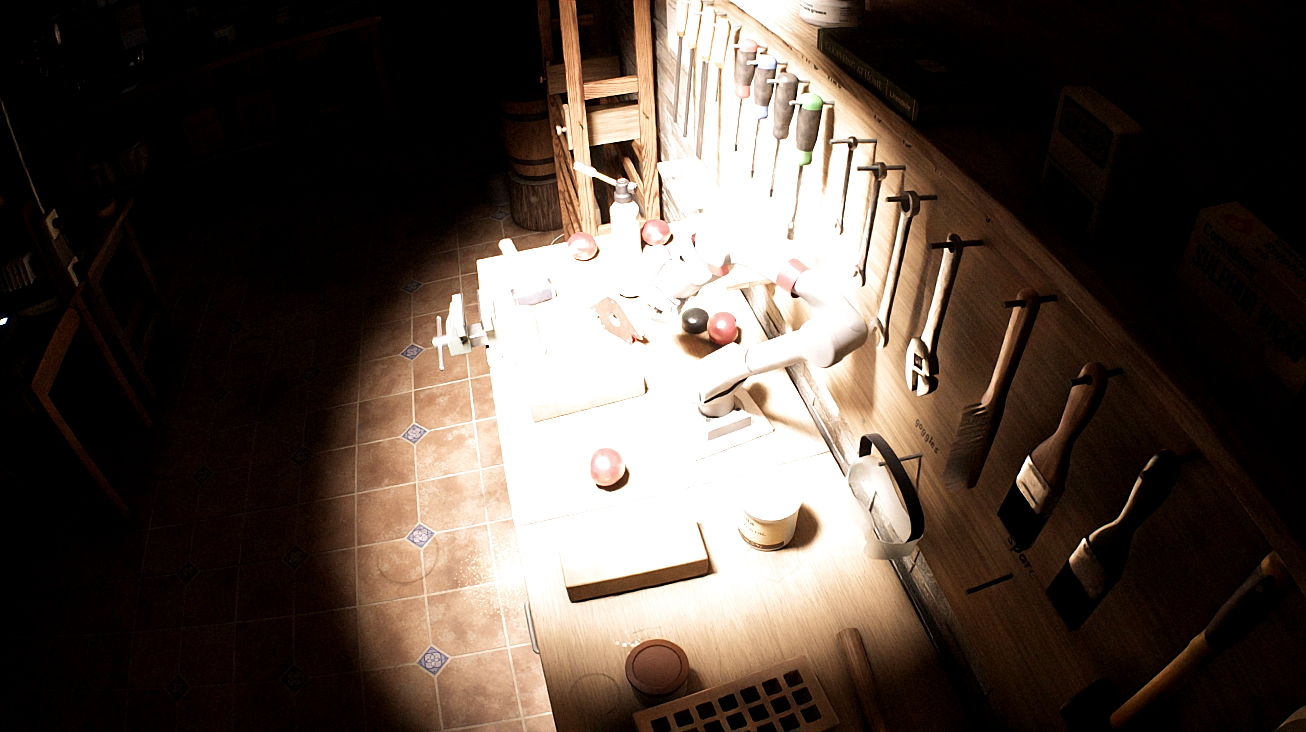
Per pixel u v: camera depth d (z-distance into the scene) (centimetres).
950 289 72.5
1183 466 47.2
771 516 109.8
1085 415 53.8
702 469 129.3
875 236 94.0
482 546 218.8
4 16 314.7
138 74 365.3
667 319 132.1
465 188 383.6
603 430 136.8
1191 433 32.7
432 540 220.2
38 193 183.3
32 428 253.1
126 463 240.3
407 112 470.4
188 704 168.5
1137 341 36.3
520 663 189.0
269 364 283.6
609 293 167.2
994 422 68.1
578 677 100.1
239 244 357.7
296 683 179.3
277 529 221.1
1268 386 30.2
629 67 242.9
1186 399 32.9
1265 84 32.9
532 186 332.9
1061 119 43.7
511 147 324.4
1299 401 29.1
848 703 95.2
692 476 128.2
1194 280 34.7
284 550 214.9
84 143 382.4
